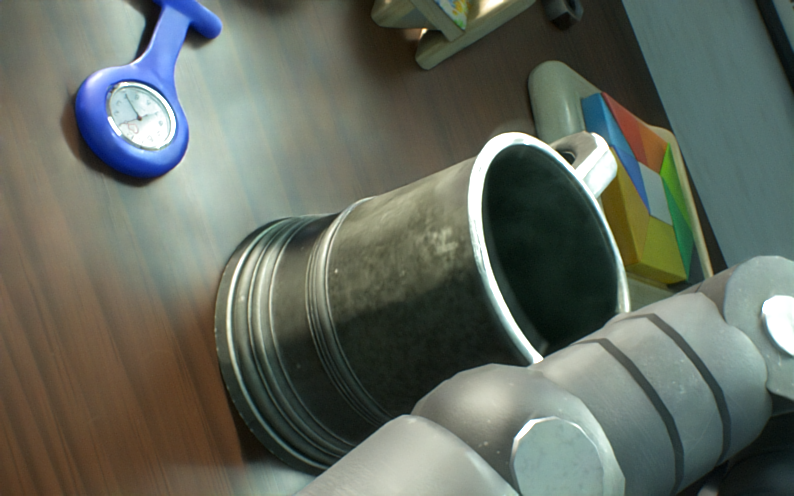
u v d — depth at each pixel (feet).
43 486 0.747
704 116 2.790
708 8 2.731
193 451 0.870
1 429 0.736
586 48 2.048
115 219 0.893
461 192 0.772
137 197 0.923
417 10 1.349
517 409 0.326
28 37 0.888
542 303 0.989
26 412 0.757
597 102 1.734
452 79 1.521
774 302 0.396
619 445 0.337
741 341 0.380
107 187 0.898
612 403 0.346
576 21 1.936
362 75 1.316
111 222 0.888
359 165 1.235
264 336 0.901
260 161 1.083
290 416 0.906
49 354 0.791
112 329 0.847
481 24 1.350
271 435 0.927
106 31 0.968
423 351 0.787
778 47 2.557
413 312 0.779
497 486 0.303
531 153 0.879
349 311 0.830
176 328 0.904
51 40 0.908
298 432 0.918
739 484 0.408
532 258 0.997
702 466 0.365
